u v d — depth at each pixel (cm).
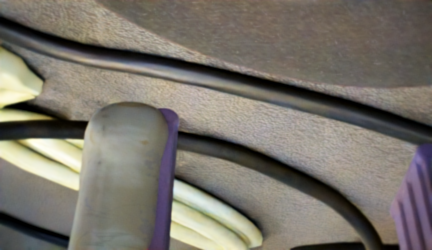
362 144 28.3
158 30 24.1
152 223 13.1
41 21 26.1
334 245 38.8
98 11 24.5
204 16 22.7
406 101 24.7
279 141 29.9
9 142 34.2
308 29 21.9
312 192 32.0
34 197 45.9
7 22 26.3
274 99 25.4
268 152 31.1
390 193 31.7
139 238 12.8
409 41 21.2
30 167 35.5
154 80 27.9
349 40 21.9
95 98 30.7
